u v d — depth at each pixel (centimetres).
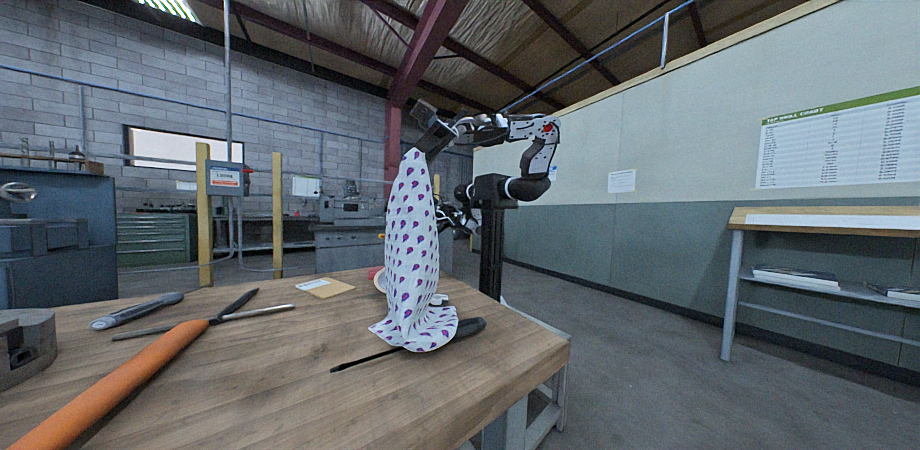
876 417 79.0
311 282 51.0
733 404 83.3
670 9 288.5
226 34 157.1
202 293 43.9
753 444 68.7
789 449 67.4
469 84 450.0
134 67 287.1
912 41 94.9
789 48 120.6
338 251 159.7
